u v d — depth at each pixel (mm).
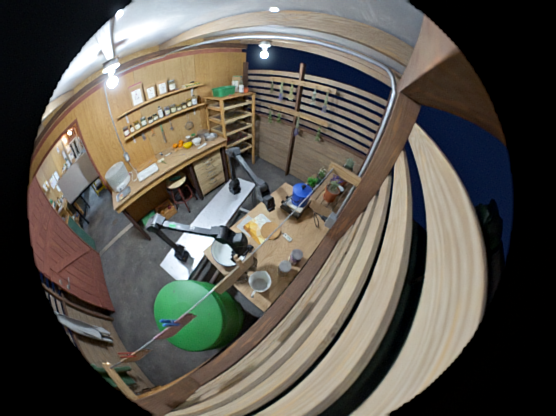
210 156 2088
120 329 770
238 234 751
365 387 501
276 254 1035
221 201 1521
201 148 1869
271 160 3073
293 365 147
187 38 549
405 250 148
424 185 157
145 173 1506
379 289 144
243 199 1557
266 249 1056
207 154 2027
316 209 1322
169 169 1574
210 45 1257
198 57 1318
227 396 119
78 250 787
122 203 1190
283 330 424
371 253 271
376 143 476
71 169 947
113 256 1481
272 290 867
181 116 1779
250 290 858
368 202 612
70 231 728
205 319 535
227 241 715
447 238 67
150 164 1613
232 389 154
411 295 1358
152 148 1695
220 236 697
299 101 1864
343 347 107
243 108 2561
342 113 1624
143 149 1575
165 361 740
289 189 1463
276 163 3029
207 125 2253
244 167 1097
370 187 568
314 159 2379
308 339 205
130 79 818
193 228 707
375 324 97
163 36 451
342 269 387
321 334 184
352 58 622
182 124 1886
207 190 2415
